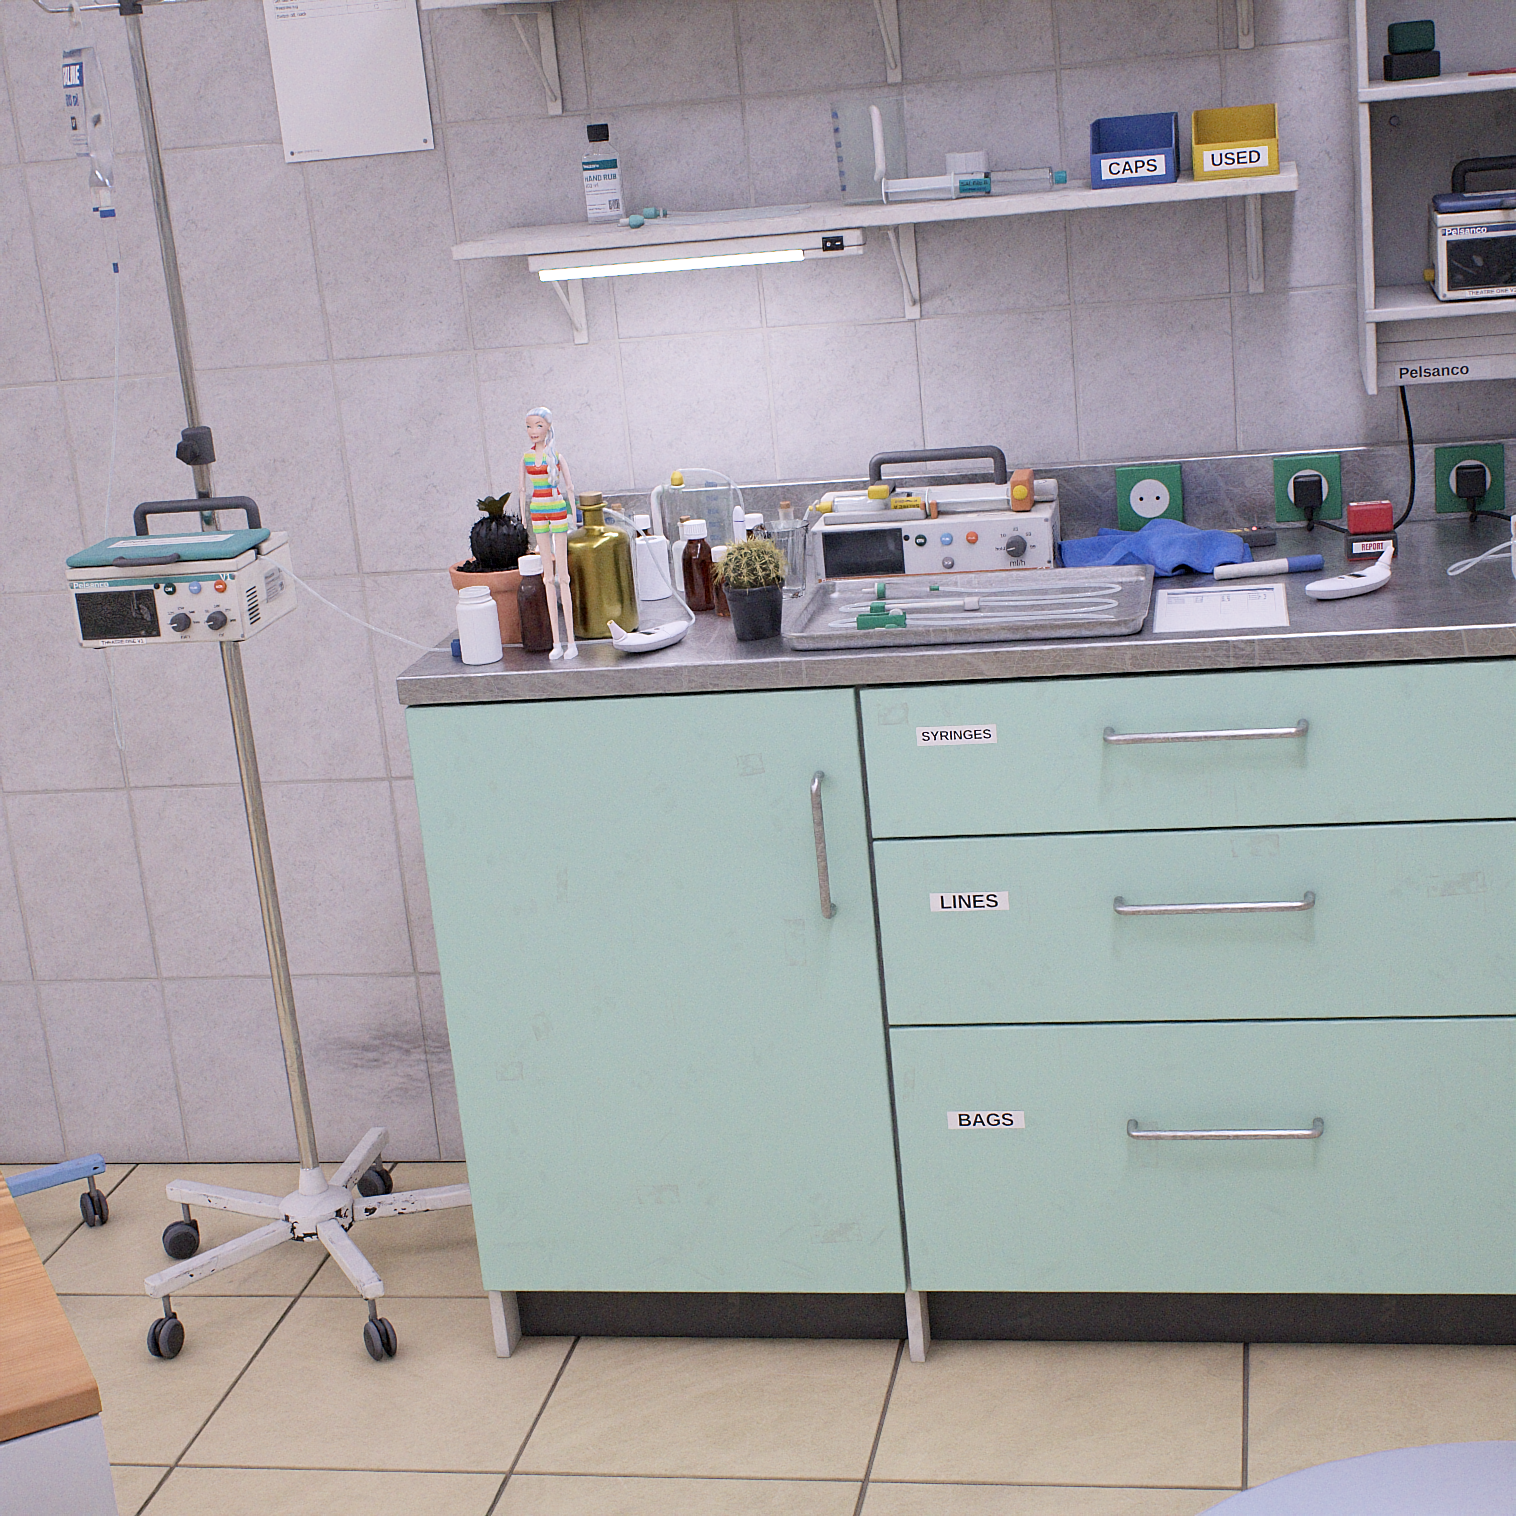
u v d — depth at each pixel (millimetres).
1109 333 3289
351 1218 3447
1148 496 3296
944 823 2892
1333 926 2839
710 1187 3080
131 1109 3902
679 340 3400
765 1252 3091
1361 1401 2935
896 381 3360
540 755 2962
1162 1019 2909
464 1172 3780
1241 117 3132
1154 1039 2917
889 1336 3177
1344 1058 2880
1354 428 3264
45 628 3699
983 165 3180
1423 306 2953
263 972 3791
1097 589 3038
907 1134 3010
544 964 3038
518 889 3016
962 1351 3133
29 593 3690
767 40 3267
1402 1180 2908
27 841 3805
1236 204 3214
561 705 2940
